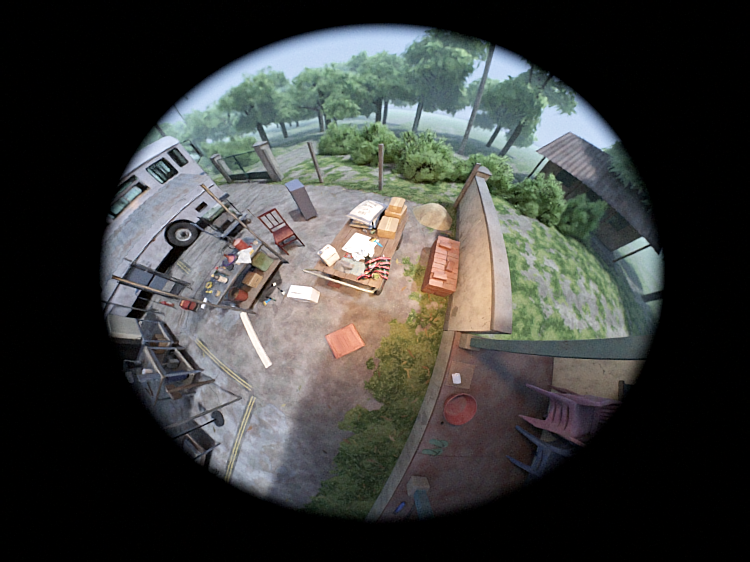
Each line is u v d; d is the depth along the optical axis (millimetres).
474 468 688
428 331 1945
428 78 4483
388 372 1658
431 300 2177
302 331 1882
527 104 3268
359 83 4257
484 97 4149
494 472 608
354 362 1717
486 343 1107
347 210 3183
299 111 5465
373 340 1872
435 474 699
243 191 3966
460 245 2456
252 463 747
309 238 2736
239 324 1838
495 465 664
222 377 1378
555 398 740
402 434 1231
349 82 4144
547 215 3309
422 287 2186
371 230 1765
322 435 1176
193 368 1329
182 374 997
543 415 911
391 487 691
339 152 5232
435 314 2069
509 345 848
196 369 1335
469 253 1983
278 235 2207
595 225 2707
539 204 3287
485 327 1105
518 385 1184
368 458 1032
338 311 2054
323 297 2151
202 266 2345
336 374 1625
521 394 1119
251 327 1815
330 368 1659
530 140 6645
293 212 3166
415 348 1827
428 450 871
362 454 1064
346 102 4791
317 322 1960
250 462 749
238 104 3291
